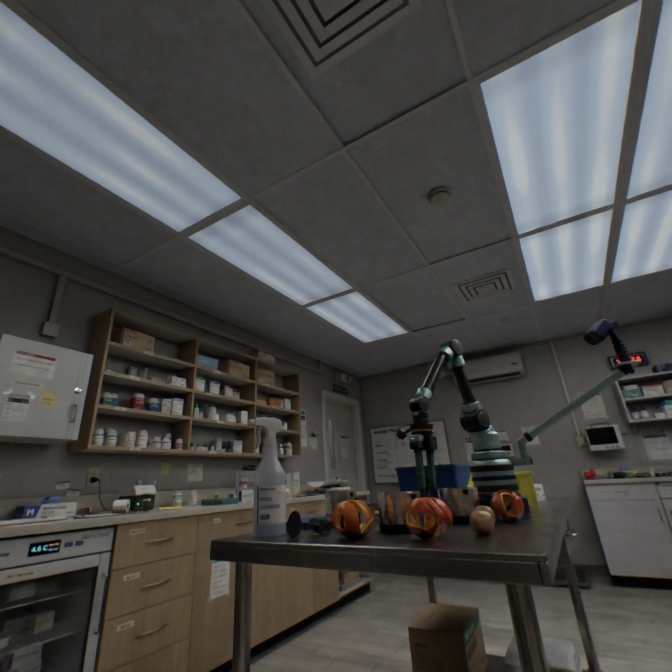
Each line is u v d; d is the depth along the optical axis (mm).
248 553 883
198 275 2928
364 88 1608
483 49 1478
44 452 2184
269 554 853
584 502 4095
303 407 4511
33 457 2134
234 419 3270
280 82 1555
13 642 1448
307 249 2662
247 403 3421
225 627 2217
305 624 2897
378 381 5830
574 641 2414
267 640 2552
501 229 2573
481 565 635
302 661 2332
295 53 1444
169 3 1286
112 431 2364
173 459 2877
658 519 3426
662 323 4205
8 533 1490
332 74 1546
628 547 3474
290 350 4572
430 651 1473
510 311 3869
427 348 4884
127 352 2611
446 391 5236
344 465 5131
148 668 1811
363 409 5822
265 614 2492
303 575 2897
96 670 1640
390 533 906
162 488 2744
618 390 4030
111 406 2359
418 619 1608
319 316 3744
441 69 1547
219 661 2132
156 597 1924
